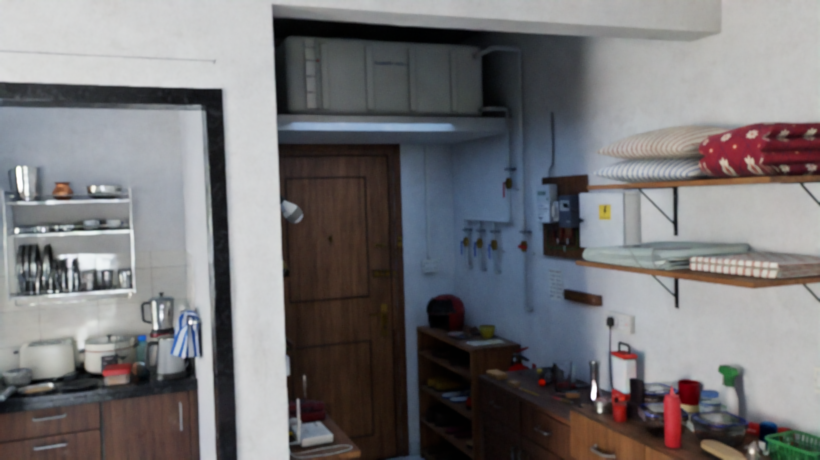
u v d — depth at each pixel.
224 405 2.086
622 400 3.129
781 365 2.520
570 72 3.624
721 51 2.707
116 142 4.232
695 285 2.882
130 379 3.890
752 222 2.606
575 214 3.533
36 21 1.892
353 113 3.926
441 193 4.982
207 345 3.247
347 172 4.744
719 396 2.793
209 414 3.294
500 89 4.312
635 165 2.665
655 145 2.530
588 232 3.377
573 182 3.602
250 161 2.097
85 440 3.694
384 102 3.982
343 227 4.747
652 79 3.063
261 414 2.133
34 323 4.106
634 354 3.122
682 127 2.577
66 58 1.919
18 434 3.587
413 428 4.964
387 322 4.875
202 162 3.079
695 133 2.475
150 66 1.993
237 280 2.095
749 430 2.545
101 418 3.735
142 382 3.814
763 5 2.526
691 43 2.847
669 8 2.615
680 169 2.445
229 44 2.066
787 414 2.508
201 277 3.394
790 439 2.367
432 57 4.075
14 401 3.555
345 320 4.773
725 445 2.347
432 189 4.957
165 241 4.346
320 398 4.730
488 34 4.425
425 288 4.962
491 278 4.530
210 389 3.195
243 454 2.118
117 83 1.964
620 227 3.154
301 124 3.740
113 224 4.045
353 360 4.802
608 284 3.408
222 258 2.070
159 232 4.332
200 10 2.035
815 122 2.356
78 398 3.655
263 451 2.138
